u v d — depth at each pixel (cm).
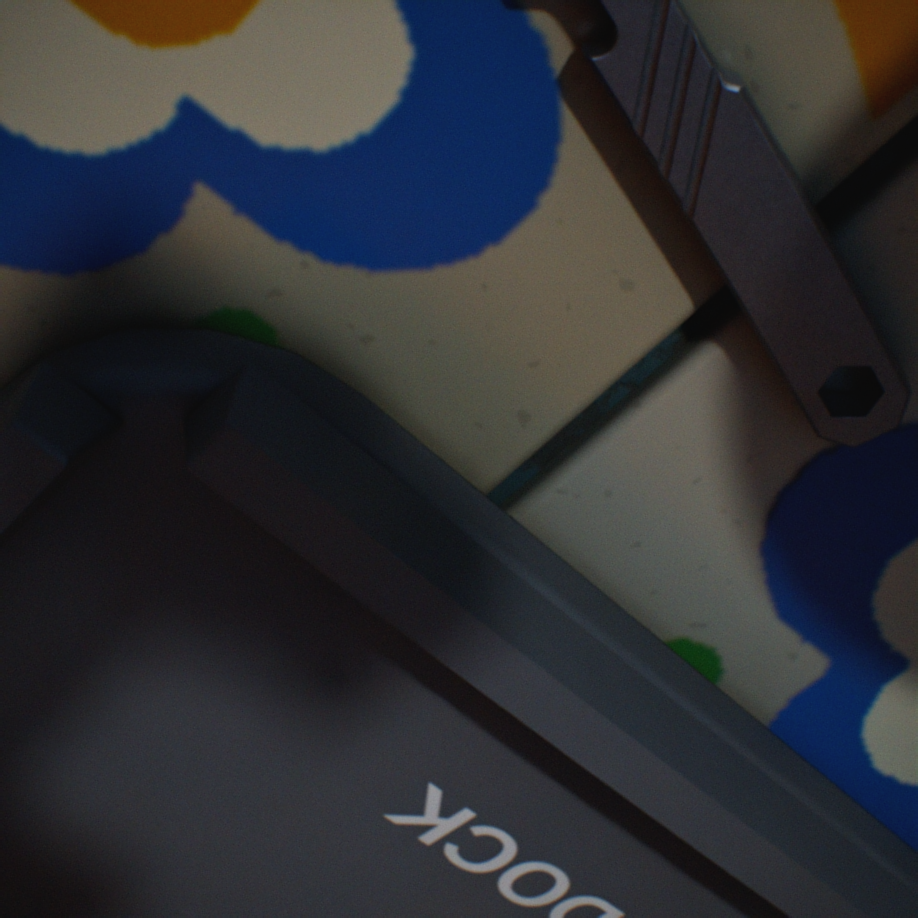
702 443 17.2
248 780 18.8
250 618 17.2
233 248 16.0
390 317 16.4
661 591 18.5
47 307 16.6
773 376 16.6
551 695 16.0
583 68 14.7
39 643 17.6
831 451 17.1
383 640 17.3
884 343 15.7
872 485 17.3
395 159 15.3
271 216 15.7
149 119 15.1
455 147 15.2
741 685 19.3
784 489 17.5
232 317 16.5
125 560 16.8
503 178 15.3
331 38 14.5
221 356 15.7
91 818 19.4
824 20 14.2
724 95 14.1
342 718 18.0
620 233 15.7
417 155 15.2
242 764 18.6
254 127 15.1
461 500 16.7
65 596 17.1
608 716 16.2
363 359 16.8
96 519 16.5
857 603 18.4
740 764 17.9
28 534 16.6
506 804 18.8
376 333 16.6
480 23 14.4
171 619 17.3
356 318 16.5
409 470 16.2
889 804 20.5
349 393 16.3
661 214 15.6
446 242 15.8
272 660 17.5
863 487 17.3
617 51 13.9
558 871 19.4
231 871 19.9
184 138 15.2
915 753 19.9
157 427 15.7
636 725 16.6
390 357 16.7
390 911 20.2
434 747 18.2
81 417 15.1
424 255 15.9
